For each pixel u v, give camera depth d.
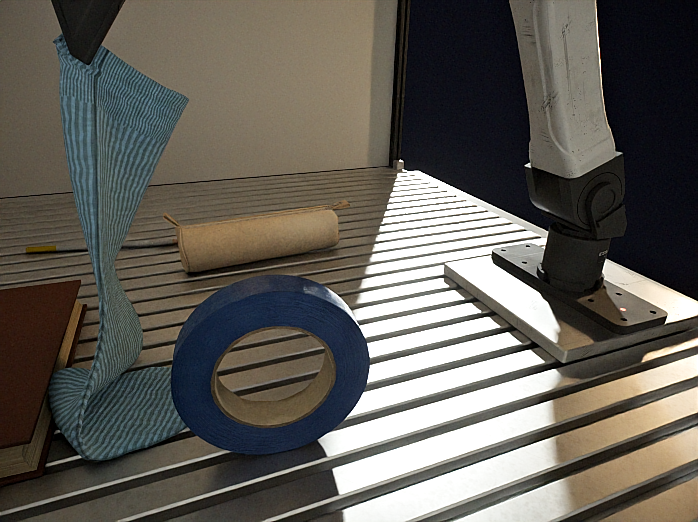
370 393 0.400
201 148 0.955
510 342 0.472
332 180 1.004
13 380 0.357
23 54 0.791
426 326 0.499
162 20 0.845
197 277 0.589
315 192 0.923
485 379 0.420
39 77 0.812
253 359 0.440
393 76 1.046
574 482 0.322
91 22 0.305
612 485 0.320
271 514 0.297
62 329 0.420
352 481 0.320
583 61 0.412
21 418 0.322
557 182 0.482
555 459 0.340
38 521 0.290
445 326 0.496
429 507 0.303
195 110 0.923
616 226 0.483
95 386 0.335
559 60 0.404
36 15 0.778
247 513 0.297
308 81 0.982
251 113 0.965
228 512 0.298
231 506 0.301
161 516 0.301
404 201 0.885
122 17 0.822
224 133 0.960
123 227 0.385
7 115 0.816
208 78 0.910
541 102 0.436
